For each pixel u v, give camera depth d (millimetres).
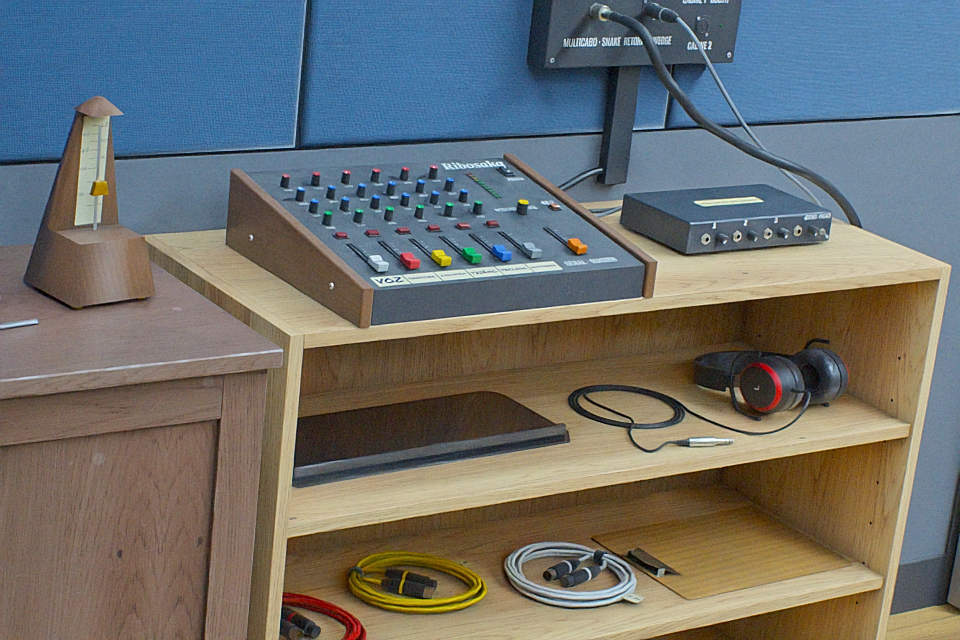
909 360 3116
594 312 2719
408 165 2893
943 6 3461
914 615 3867
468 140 3068
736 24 3174
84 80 2682
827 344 3254
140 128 2745
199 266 2690
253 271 2693
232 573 2503
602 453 2890
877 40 3404
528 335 3174
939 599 3910
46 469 2334
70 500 2363
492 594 3001
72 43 2658
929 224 3600
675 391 3155
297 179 2779
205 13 2745
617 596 3009
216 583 2495
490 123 3043
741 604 3054
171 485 2429
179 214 2815
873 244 3122
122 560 2424
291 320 2528
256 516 2586
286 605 2899
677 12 3107
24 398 2284
